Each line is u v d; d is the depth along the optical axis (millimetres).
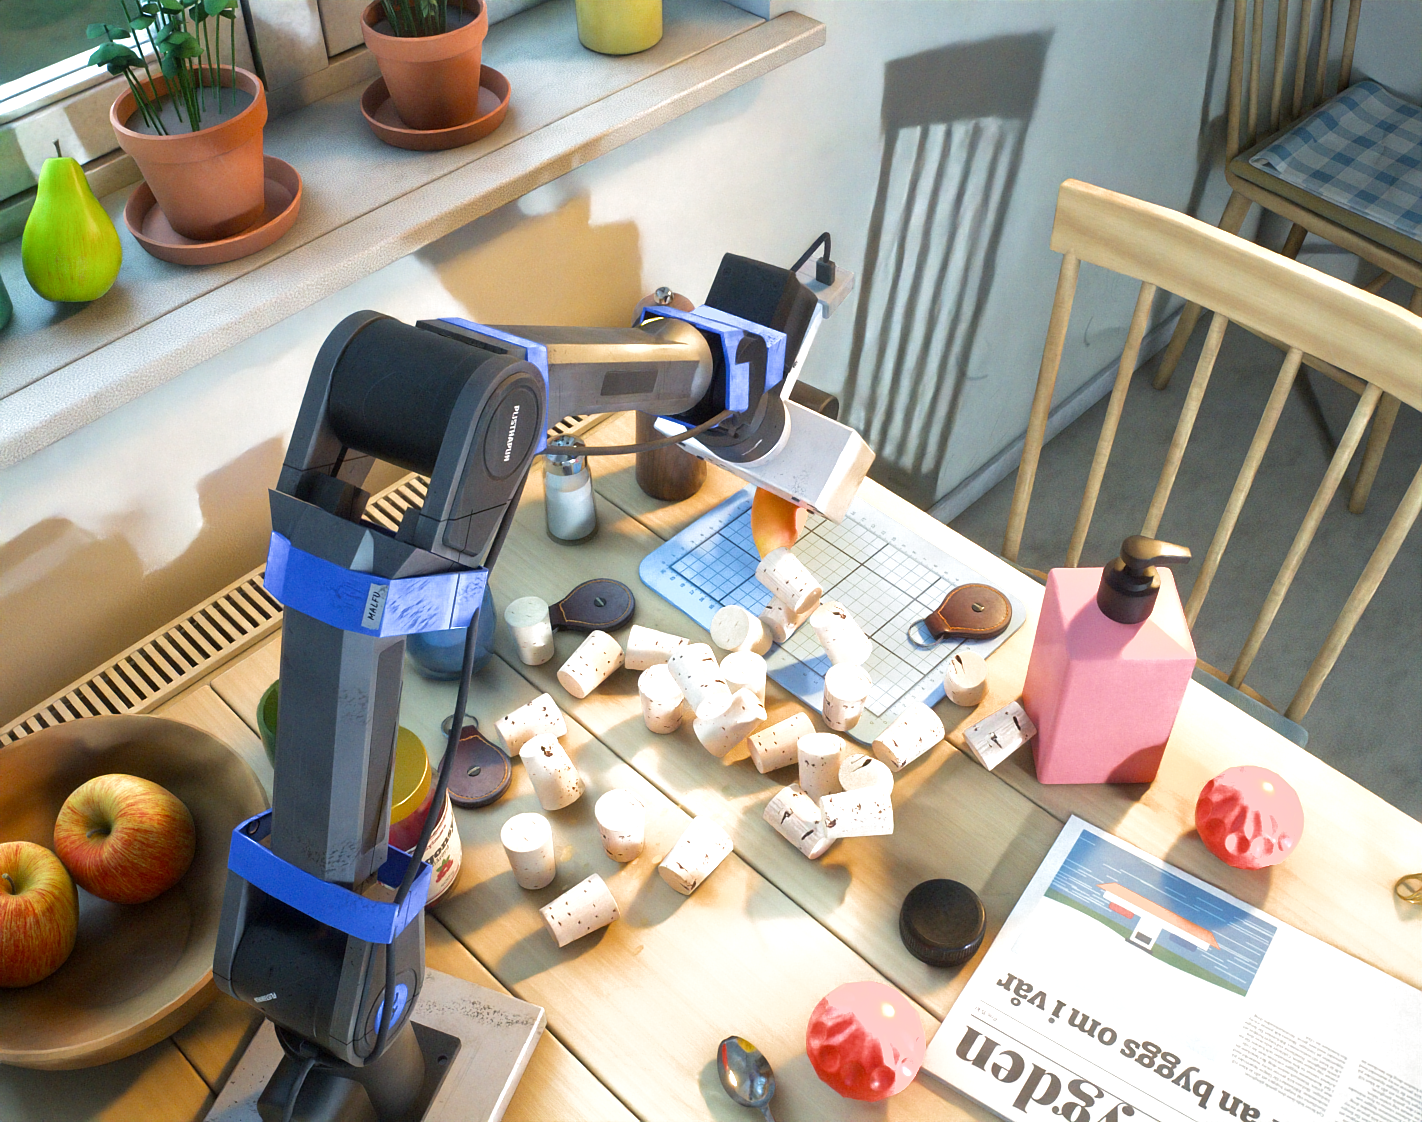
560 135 1167
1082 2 1706
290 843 644
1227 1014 817
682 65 1250
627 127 1187
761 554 1041
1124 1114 777
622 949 858
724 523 1106
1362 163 2024
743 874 894
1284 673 1953
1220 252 1201
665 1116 785
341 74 1224
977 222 1789
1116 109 1911
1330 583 2070
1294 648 1984
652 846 908
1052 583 895
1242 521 2161
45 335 987
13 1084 794
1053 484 2220
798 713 951
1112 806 926
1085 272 2098
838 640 980
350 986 648
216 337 992
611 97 1211
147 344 978
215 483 1116
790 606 994
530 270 1255
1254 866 865
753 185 1424
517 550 1092
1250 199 2052
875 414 1847
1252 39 2004
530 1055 806
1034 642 946
